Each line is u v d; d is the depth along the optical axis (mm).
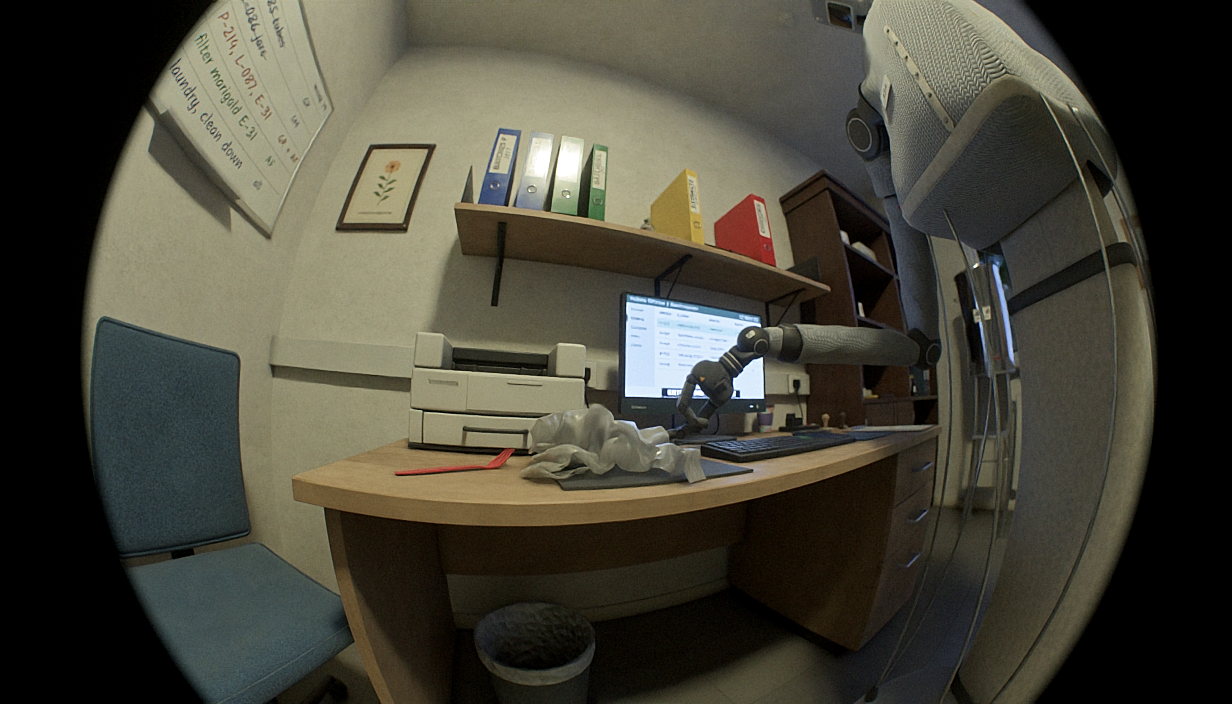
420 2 732
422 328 949
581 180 1059
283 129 461
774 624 859
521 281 1088
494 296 1025
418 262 965
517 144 837
